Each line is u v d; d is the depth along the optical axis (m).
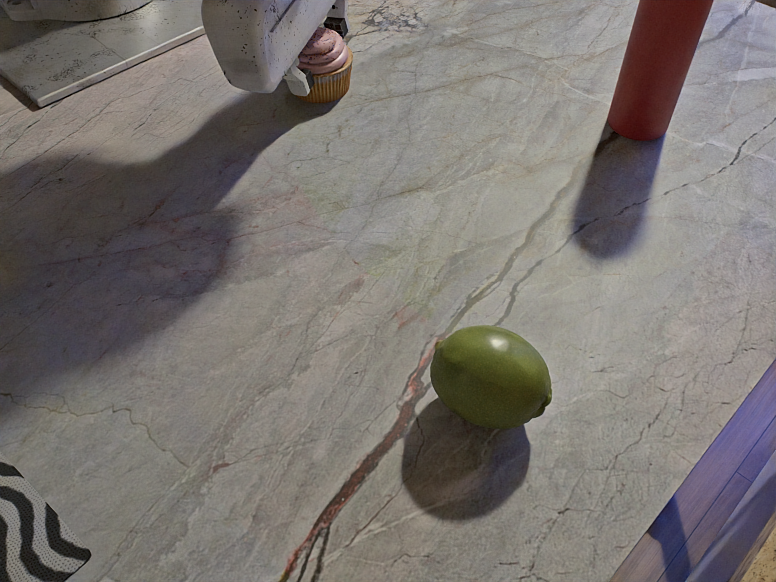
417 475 0.418
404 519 0.401
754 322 0.496
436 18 0.755
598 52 0.717
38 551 0.385
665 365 0.472
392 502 0.407
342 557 0.387
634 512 0.406
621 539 0.395
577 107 0.656
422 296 0.507
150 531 0.394
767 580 0.343
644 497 0.412
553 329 0.490
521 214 0.563
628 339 0.485
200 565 0.383
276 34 0.548
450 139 0.623
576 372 0.467
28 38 0.701
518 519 0.402
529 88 0.675
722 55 0.717
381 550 0.389
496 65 0.699
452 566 0.384
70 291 0.505
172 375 0.461
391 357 0.472
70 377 0.458
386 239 0.543
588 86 0.678
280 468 0.420
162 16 0.732
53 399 0.448
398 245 0.539
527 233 0.549
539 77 0.687
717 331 0.491
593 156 0.611
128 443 0.429
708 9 0.540
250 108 0.648
